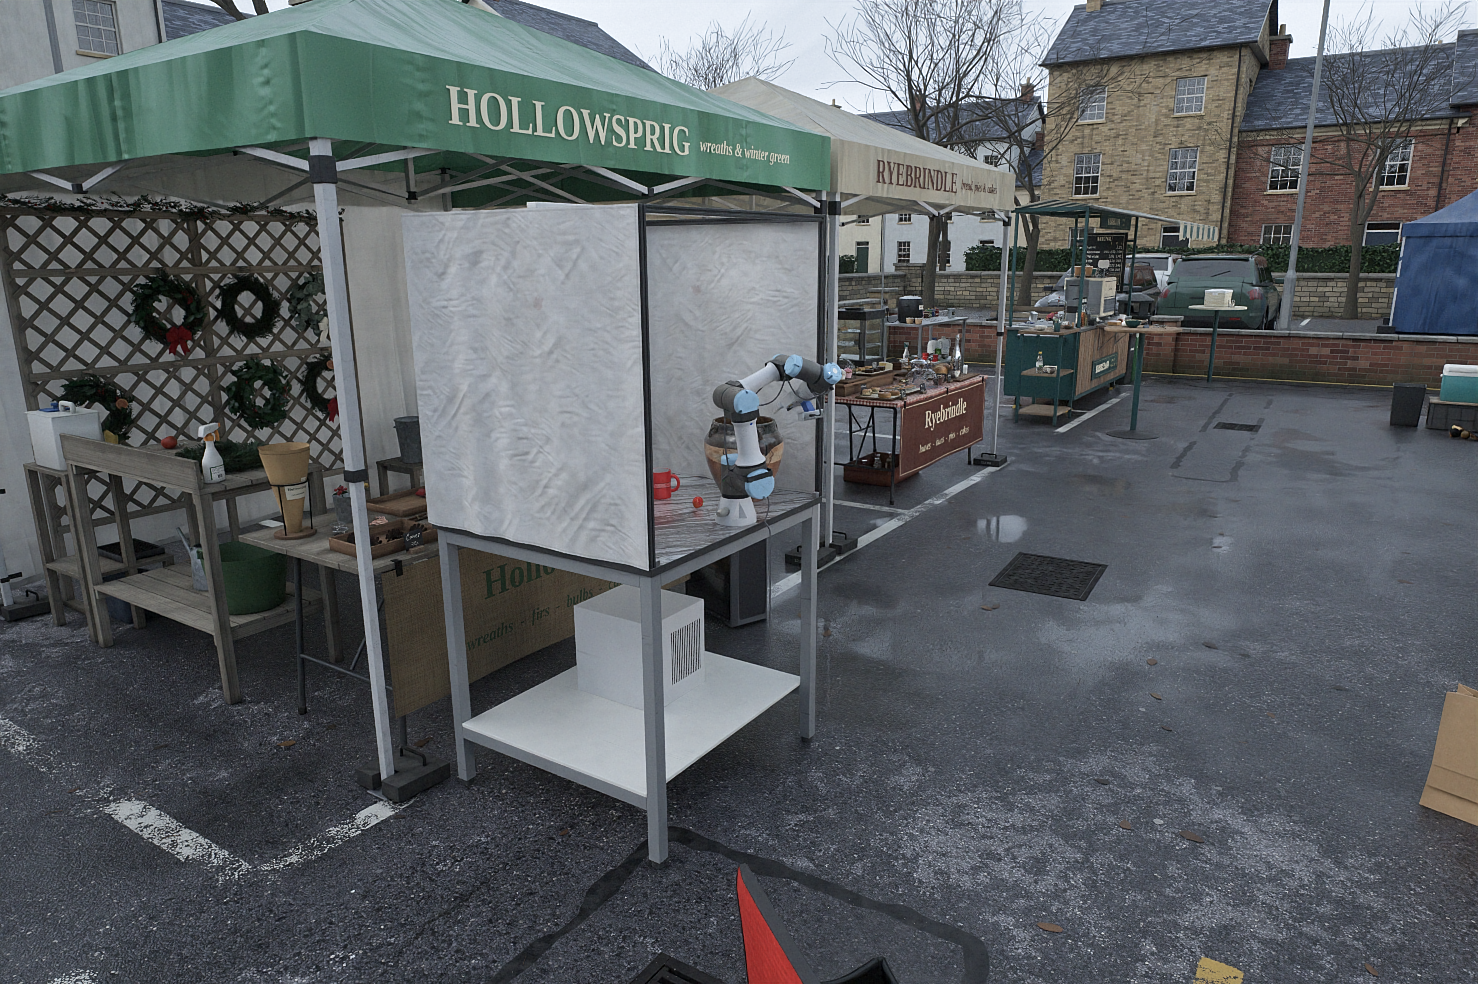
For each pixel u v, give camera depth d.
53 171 4.668
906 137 7.178
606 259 2.372
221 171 5.336
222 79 2.811
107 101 3.187
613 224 2.337
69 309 4.811
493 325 2.638
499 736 3.048
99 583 4.292
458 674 3.094
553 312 2.496
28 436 4.737
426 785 3.165
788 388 3.262
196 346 5.218
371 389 6.318
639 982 2.326
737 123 4.283
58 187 4.695
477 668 3.523
